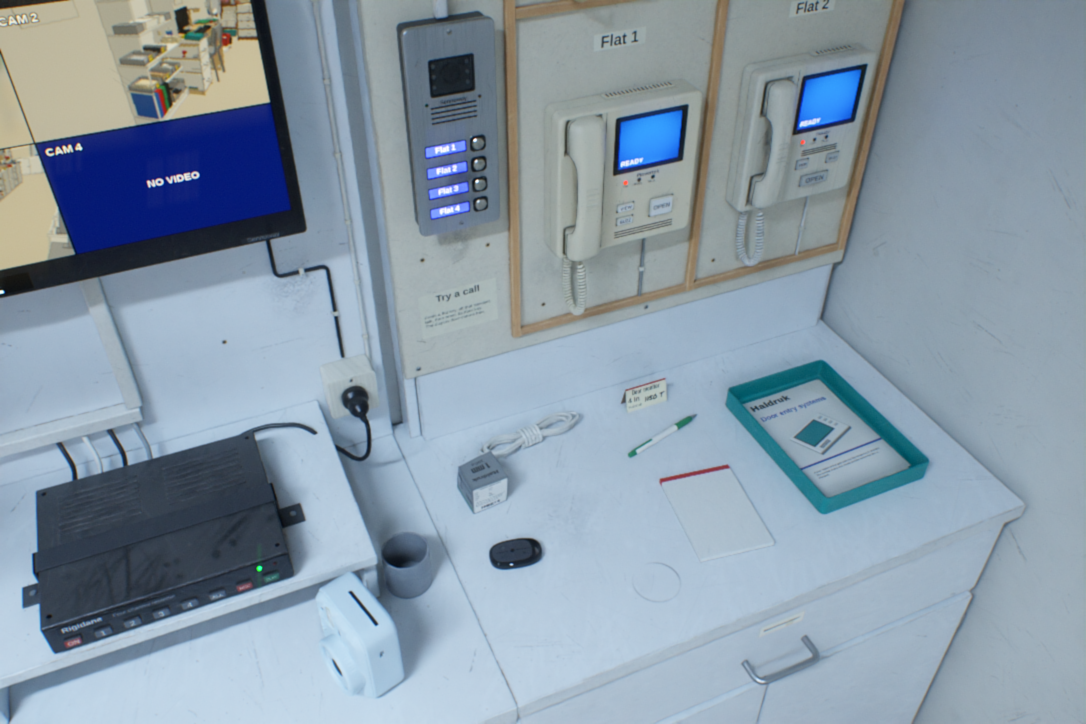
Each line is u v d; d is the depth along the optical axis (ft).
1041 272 3.940
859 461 4.450
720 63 3.944
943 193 4.329
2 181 2.991
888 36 4.228
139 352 3.830
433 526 4.202
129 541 3.490
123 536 3.509
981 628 4.860
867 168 4.757
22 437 3.783
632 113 3.772
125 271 3.600
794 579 3.968
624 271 4.462
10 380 3.676
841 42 4.171
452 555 4.076
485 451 4.472
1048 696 4.541
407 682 3.606
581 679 3.612
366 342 4.238
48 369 3.713
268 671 3.645
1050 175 3.778
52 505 3.642
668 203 4.117
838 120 4.282
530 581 3.967
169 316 3.788
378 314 4.320
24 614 3.444
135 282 3.643
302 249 3.851
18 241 3.123
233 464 3.803
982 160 4.073
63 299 3.567
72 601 3.297
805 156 4.329
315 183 3.701
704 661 3.976
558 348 4.607
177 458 3.834
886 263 4.809
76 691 3.584
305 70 3.422
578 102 3.763
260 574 3.467
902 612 4.506
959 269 4.359
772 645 4.148
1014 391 4.243
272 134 3.255
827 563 4.032
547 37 3.585
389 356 4.492
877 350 5.053
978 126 4.046
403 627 3.796
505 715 3.521
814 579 3.968
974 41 3.951
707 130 4.127
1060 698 4.471
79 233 3.189
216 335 3.928
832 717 4.897
